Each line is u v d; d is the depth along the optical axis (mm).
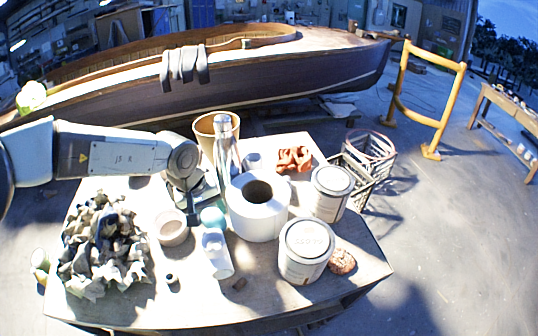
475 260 1049
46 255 894
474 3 4010
